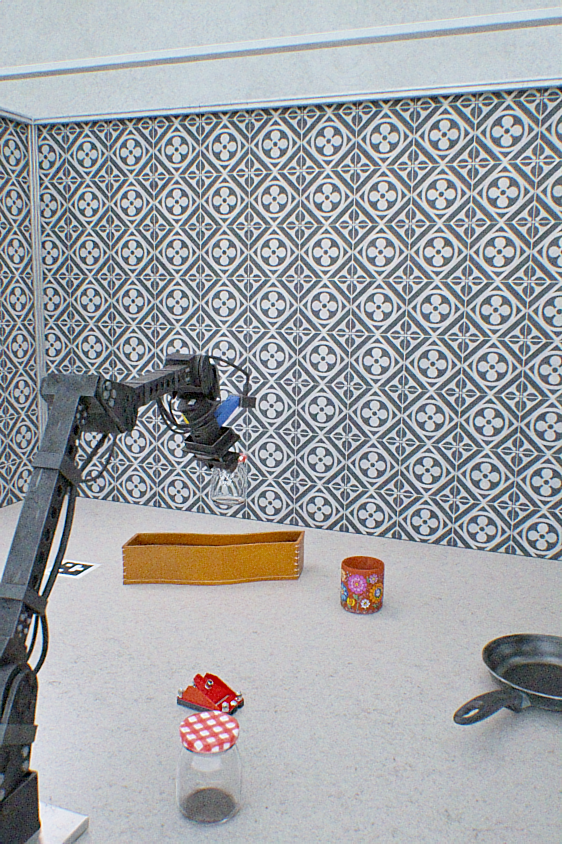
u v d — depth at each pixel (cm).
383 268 177.5
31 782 81.0
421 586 156.6
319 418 188.8
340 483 189.4
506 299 168.7
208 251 192.9
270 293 188.6
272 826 85.8
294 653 126.8
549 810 89.2
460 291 172.0
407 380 179.4
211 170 189.4
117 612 141.6
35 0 212.0
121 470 212.4
